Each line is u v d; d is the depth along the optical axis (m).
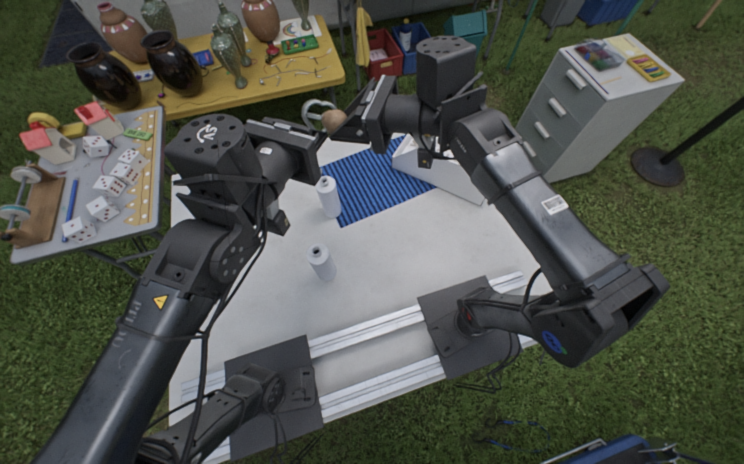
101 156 1.105
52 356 1.341
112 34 1.374
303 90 1.487
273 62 1.544
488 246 0.827
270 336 0.721
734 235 1.589
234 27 1.340
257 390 0.480
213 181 0.277
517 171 0.325
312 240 0.840
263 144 0.371
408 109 0.413
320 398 0.625
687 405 1.243
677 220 1.649
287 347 0.667
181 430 0.360
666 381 1.285
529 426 1.214
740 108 1.388
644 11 2.606
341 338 0.687
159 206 1.008
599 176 1.781
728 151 1.869
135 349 0.248
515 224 0.329
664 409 1.237
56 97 2.130
